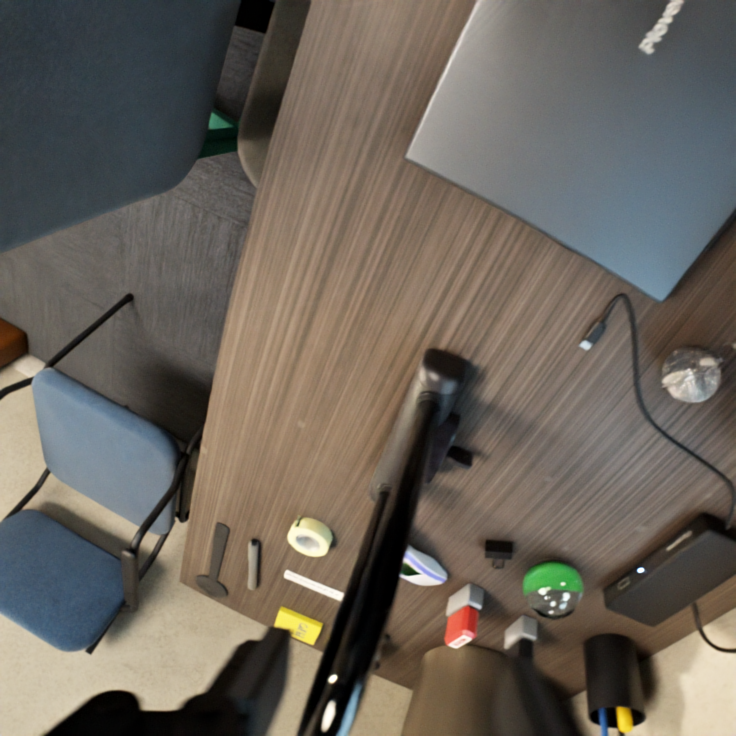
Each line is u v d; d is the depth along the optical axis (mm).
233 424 529
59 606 1029
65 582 1084
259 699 92
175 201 1207
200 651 1180
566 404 407
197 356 1471
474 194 318
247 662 103
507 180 307
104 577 1147
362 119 330
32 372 1658
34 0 240
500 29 260
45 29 258
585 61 257
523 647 544
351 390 460
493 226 347
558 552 505
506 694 113
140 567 1295
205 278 1311
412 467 312
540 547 508
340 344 436
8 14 230
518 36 259
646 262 308
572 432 421
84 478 1206
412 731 568
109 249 1346
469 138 299
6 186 293
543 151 291
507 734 106
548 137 286
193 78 446
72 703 959
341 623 327
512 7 252
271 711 105
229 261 1262
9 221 311
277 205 381
